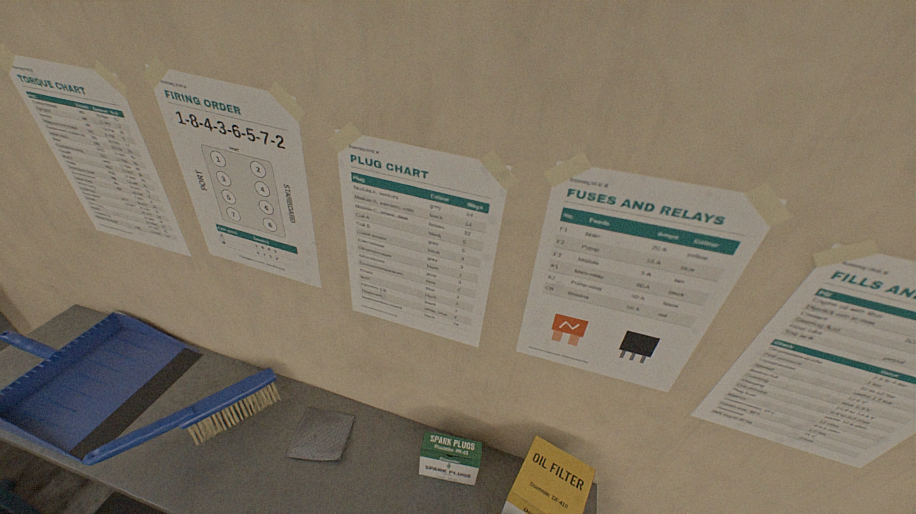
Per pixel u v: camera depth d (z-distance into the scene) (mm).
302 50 421
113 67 507
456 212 477
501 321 558
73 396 748
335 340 704
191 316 806
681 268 433
